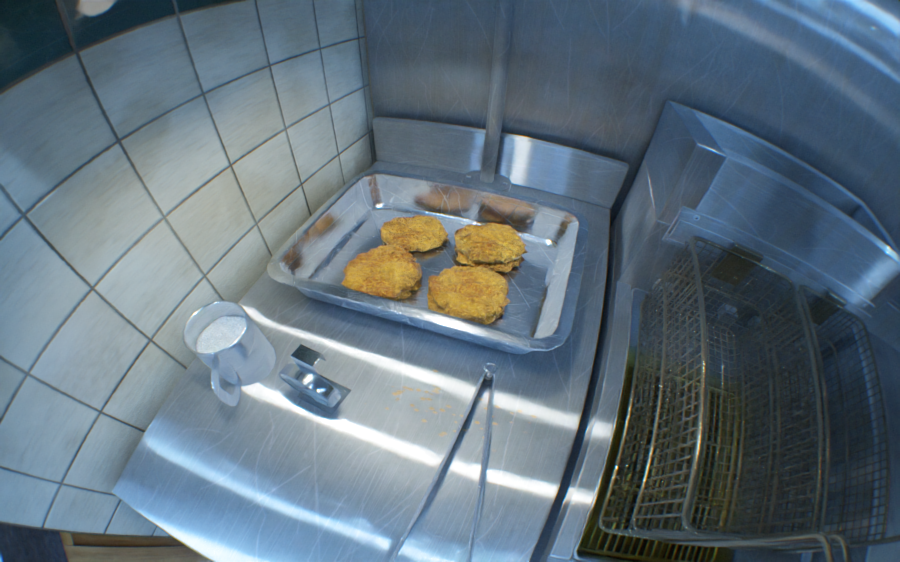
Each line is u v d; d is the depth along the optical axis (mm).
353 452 342
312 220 441
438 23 372
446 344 408
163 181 286
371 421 360
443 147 564
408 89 506
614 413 354
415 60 448
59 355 241
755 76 242
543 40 351
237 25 236
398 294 416
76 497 272
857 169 238
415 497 316
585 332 412
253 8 233
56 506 243
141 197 271
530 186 576
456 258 477
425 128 538
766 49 193
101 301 273
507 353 399
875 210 259
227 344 340
